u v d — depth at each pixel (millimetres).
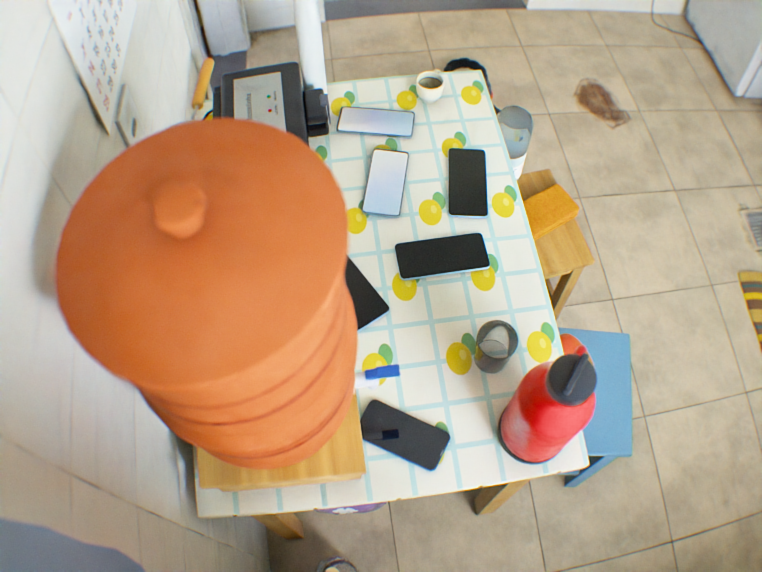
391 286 1172
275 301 513
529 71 2495
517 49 2556
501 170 1294
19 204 544
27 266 555
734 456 1774
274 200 550
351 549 1673
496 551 1669
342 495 1001
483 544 1679
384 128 1331
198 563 986
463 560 1659
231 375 492
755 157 2328
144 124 1009
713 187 2246
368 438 1037
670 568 1624
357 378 918
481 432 1050
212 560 1079
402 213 1244
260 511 986
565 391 792
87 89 725
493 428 1053
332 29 2604
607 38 2618
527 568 1645
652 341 1956
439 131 1340
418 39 2573
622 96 2447
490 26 2624
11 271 520
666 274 2069
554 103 2414
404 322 1140
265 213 541
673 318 1993
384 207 1240
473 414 1064
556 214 1582
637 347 1947
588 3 2678
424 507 1729
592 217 2169
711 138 2363
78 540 517
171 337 496
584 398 803
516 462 1026
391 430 1043
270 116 1231
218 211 537
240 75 1288
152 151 586
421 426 1046
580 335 1477
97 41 756
